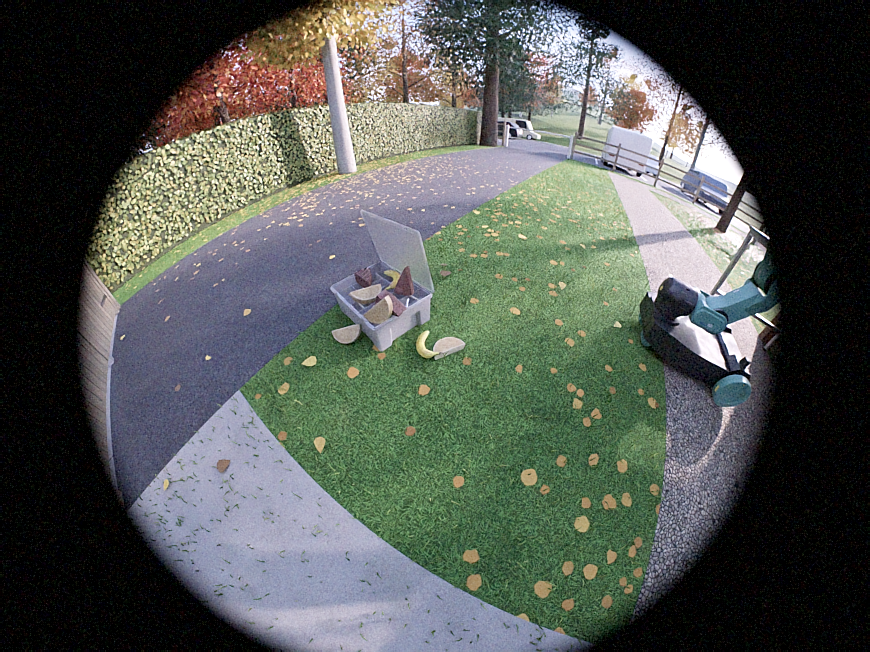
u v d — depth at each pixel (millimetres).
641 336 981
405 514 586
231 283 1463
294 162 3527
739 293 581
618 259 1571
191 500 522
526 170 4052
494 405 823
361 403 840
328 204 2532
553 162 5698
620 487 570
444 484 647
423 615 385
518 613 371
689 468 544
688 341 759
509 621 357
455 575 463
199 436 697
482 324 1095
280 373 927
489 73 5950
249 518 528
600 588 373
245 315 1193
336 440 742
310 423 780
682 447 606
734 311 604
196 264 1822
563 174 4201
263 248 1824
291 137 3200
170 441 658
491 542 520
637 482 567
